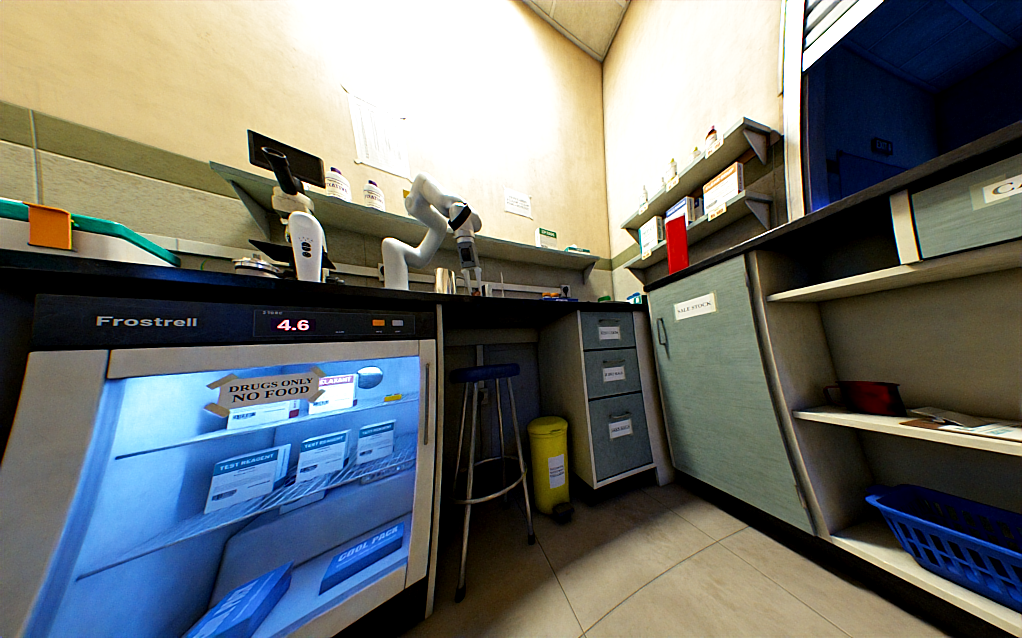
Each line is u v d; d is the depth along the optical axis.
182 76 1.152
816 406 0.959
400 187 1.388
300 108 1.268
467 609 0.755
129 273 0.614
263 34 1.265
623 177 1.980
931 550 0.770
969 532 0.876
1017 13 2.935
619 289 1.996
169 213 1.075
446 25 1.639
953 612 0.770
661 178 1.568
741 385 0.961
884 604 0.811
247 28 1.248
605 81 2.213
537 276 1.713
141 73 1.119
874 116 2.867
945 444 0.920
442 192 0.917
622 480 1.195
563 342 1.275
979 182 0.686
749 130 1.176
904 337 0.950
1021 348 0.848
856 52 2.760
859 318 1.007
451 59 1.625
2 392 0.619
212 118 1.159
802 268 1.061
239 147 1.171
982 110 3.300
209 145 1.142
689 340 1.114
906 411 0.919
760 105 1.268
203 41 1.191
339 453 0.846
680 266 1.229
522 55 1.878
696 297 1.086
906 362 0.950
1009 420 0.858
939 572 0.773
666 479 1.259
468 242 0.905
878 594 0.835
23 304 0.639
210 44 1.196
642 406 1.260
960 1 2.680
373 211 1.133
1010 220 0.664
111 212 1.038
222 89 1.184
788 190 1.129
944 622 0.781
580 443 1.146
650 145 1.764
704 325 1.059
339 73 1.354
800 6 1.173
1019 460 0.861
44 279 0.620
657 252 1.505
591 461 1.070
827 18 1.119
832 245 1.040
